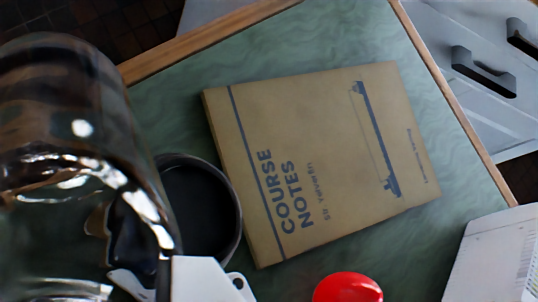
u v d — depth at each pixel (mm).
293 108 488
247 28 491
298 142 480
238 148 440
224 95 445
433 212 569
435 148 599
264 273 427
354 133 525
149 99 407
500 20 1070
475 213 609
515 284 492
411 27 634
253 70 479
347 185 501
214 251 297
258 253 423
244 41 481
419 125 594
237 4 1153
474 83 1257
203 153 425
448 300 533
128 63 404
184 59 440
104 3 1275
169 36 1375
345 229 485
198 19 1299
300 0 539
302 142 483
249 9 495
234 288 73
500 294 494
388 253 515
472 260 550
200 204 301
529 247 513
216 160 430
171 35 1380
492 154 1562
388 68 580
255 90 467
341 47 555
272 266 434
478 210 614
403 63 607
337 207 486
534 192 2191
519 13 1052
